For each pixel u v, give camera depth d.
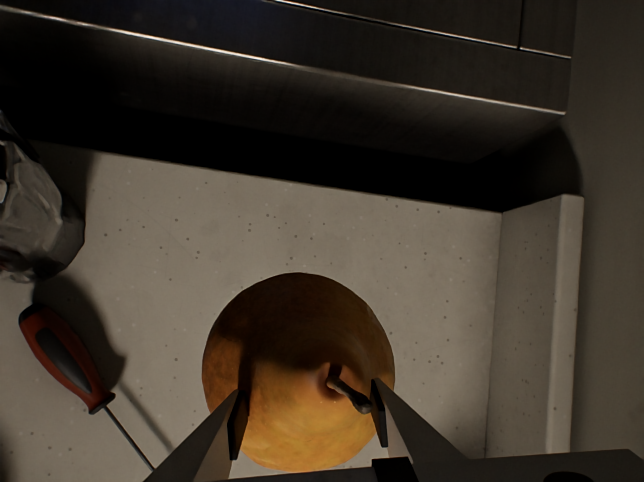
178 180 0.437
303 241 0.450
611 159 0.397
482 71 0.379
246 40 0.353
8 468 0.401
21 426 0.404
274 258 0.445
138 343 0.422
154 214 0.432
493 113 0.396
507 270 0.460
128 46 0.356
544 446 0.388
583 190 0.420
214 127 0.491
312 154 0.537
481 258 0.475
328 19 0.363
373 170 0.568
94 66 0.393
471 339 0.468
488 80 0.379
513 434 0.424
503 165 0.536
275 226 0.447
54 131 0.562
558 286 0.398
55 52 0.378
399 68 0.369
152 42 0.347
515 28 0.386
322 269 0.451
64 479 0.406
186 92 0.420
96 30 0.341
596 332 0.388
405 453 0.145
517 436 0.419
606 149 0.403
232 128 0.488
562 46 0.391
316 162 0.562
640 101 0.378
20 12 0.332
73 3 0.337
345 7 0.366
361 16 0.368
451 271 0.470
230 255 0.439
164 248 0.431
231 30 0.352
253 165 0.600
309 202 0.454
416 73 0.371
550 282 0.404
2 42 0.374
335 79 0.368
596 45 0.430
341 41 0.363
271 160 0.573
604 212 0.396
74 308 0.417
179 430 0.422
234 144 0.534
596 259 0.397
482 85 0.378
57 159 0.423
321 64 0.360
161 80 0.403
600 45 0.426
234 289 0.438
